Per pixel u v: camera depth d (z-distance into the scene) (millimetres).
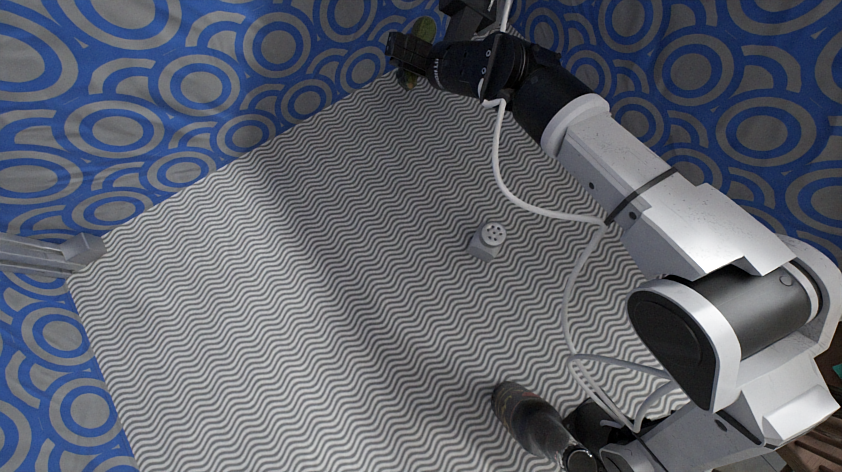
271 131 614
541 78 266
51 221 497
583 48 593
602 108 250
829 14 335
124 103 423
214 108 505
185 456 480
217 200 595
